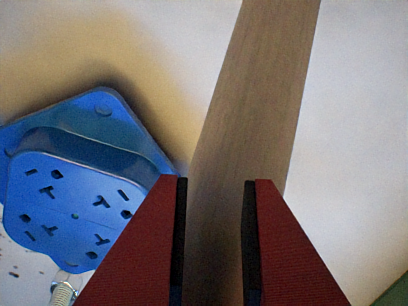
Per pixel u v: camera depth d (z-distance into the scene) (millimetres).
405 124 445
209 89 454
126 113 435
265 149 194
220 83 217
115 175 437
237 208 178
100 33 444
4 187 485
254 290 142
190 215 178
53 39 452
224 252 168
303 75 226
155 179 450
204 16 426
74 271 521
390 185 473
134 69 455
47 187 480
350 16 411
